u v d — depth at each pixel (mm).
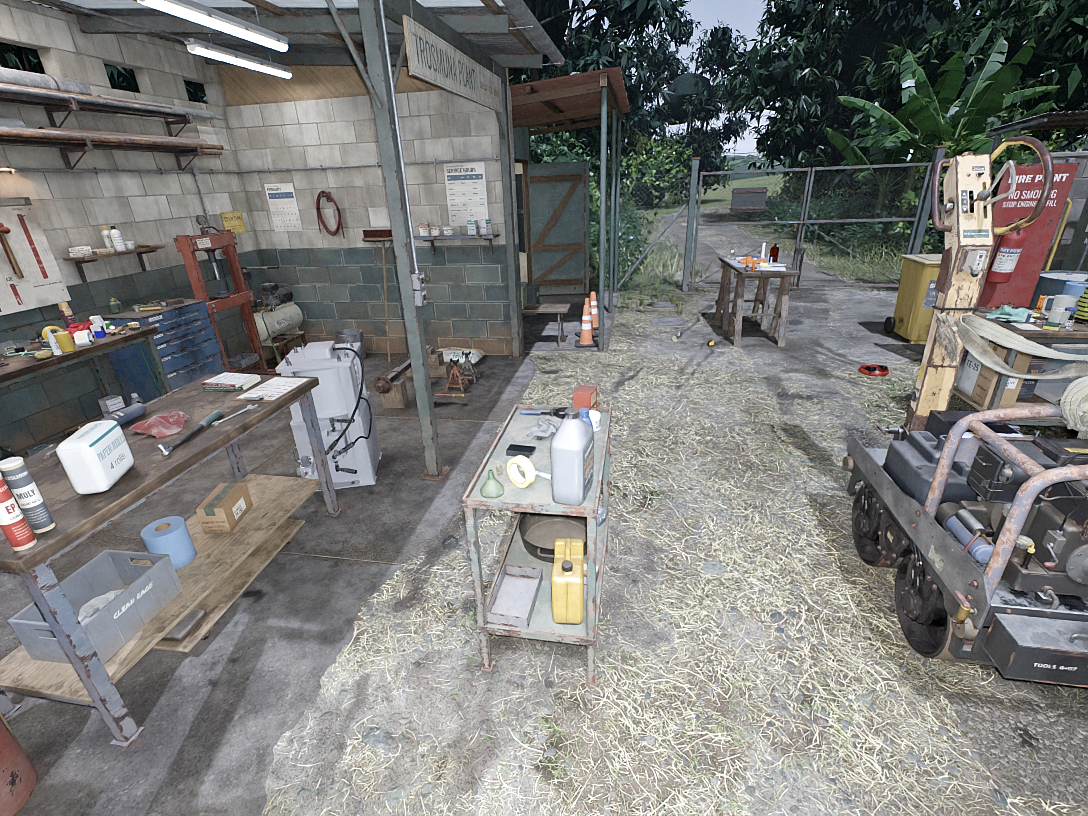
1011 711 1856
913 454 2226
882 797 1622
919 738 1784
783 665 2068
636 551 2729
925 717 1851
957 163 2327
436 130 5037
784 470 3404
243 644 2263
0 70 3352
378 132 2653
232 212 5472
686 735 1825
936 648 2087
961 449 1923
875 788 1647
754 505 3062
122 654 1964
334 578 2623
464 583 2561
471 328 5819
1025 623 1587
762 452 3632
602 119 4924
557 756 1777
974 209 2290
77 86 3797
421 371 3179
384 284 5603
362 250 5676
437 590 2524
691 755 1762
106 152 4172
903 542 2138
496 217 5271
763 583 2482
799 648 2138
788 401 4411
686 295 8389
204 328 4609
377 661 2155
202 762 1800
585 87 4848
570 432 1661
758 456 3584
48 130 3599
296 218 5658
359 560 2747
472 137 5004
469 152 5064
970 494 2045
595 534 1725
